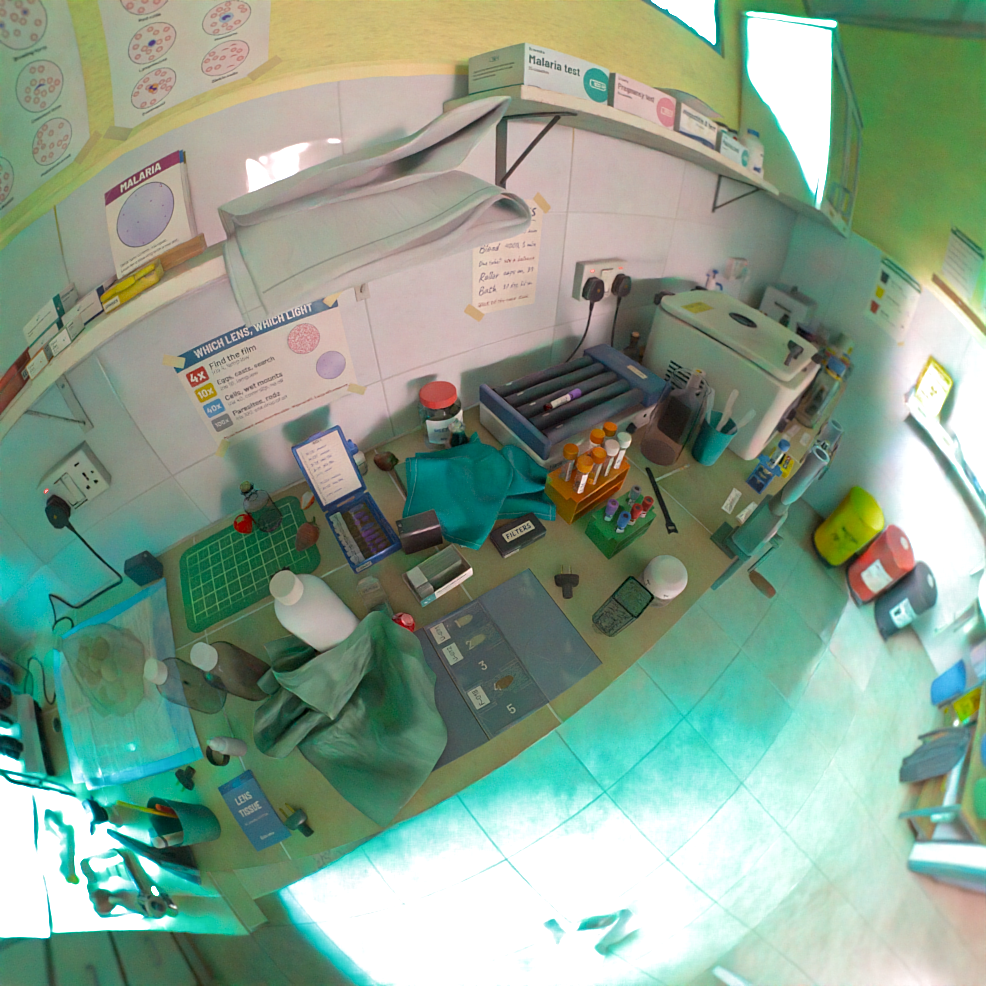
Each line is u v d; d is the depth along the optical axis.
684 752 0.962
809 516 1.634
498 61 0.234
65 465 0.282
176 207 0.217
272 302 0.226
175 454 0.443
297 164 0.299
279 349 0.459
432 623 0.463
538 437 0.562
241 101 0.185
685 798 0.844
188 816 0.194
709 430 0.610
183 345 0.362
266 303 0.225
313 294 0.248
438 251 0.287
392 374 0.611
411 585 0.503
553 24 0.246
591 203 0.572
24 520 0.246
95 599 0.420
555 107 0.272
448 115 0.204
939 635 0.793
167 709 0.330
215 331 0.382
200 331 0.367
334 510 0.565
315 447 0.526
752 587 1.380
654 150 0.530
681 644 1.241
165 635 0.407
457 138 0.251
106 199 0.140
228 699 0.368
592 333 0.842
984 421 0.438
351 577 0.509
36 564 0.289
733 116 0.512
